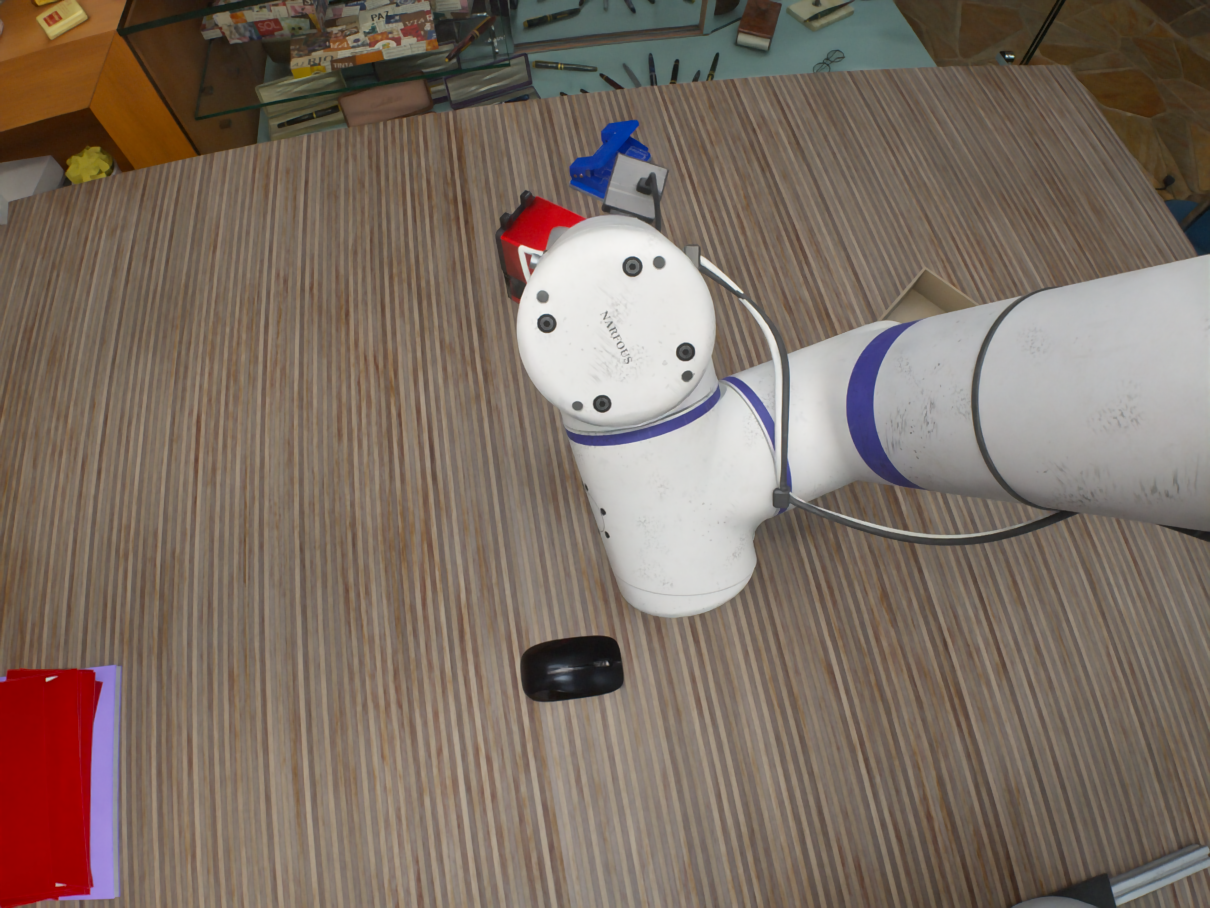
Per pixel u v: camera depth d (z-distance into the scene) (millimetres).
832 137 911
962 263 826
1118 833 567
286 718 612
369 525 687
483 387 750
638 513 387
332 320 785
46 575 660
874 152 901
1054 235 849
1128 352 193
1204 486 176
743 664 635
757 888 558
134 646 634
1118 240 850
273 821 575
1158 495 195
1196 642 637
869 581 667
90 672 612
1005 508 697
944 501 700
